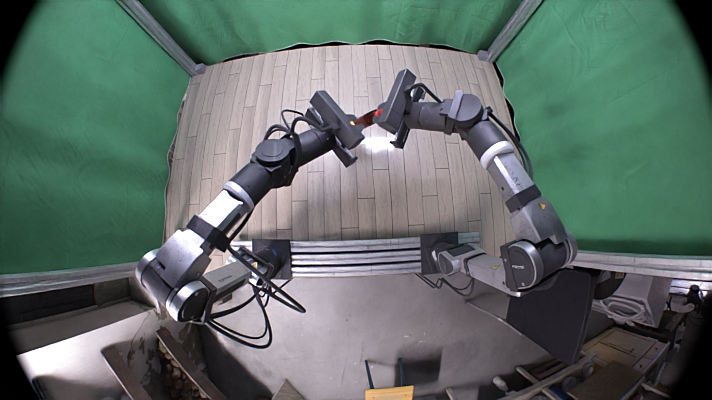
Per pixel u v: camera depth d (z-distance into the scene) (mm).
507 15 541
